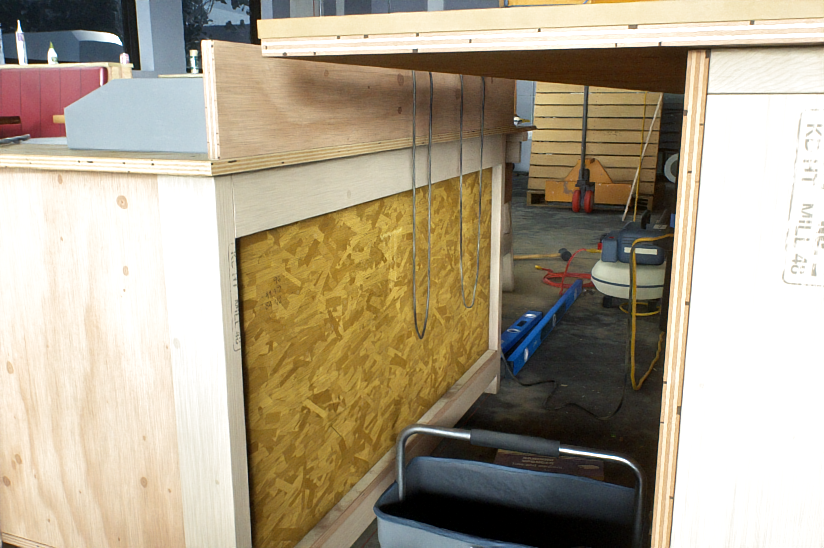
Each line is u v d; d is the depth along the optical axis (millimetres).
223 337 989
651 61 876
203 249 970
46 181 1102
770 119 630
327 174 1209
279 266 1149
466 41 685
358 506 1426
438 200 1763
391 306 1559
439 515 1470
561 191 6158
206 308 988
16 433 1242
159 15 6163
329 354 1323
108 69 4126
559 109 6247
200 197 955
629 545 1347
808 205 633
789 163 632
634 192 6007
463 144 1814
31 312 1170
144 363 1102
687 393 703
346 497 1423
